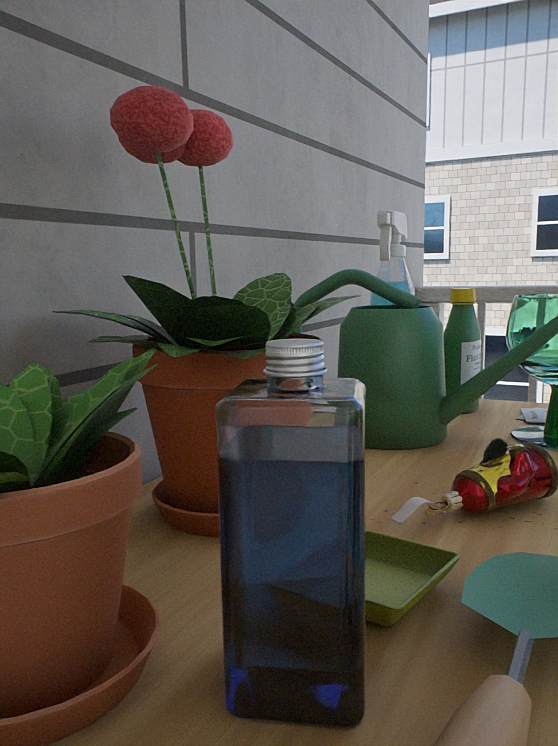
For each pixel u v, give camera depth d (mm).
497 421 861
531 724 298
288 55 886
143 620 361
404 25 1330
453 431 814
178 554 477
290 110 900
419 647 357
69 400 390
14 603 281
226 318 451
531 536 498
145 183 634
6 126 490
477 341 907
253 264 831
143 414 649
